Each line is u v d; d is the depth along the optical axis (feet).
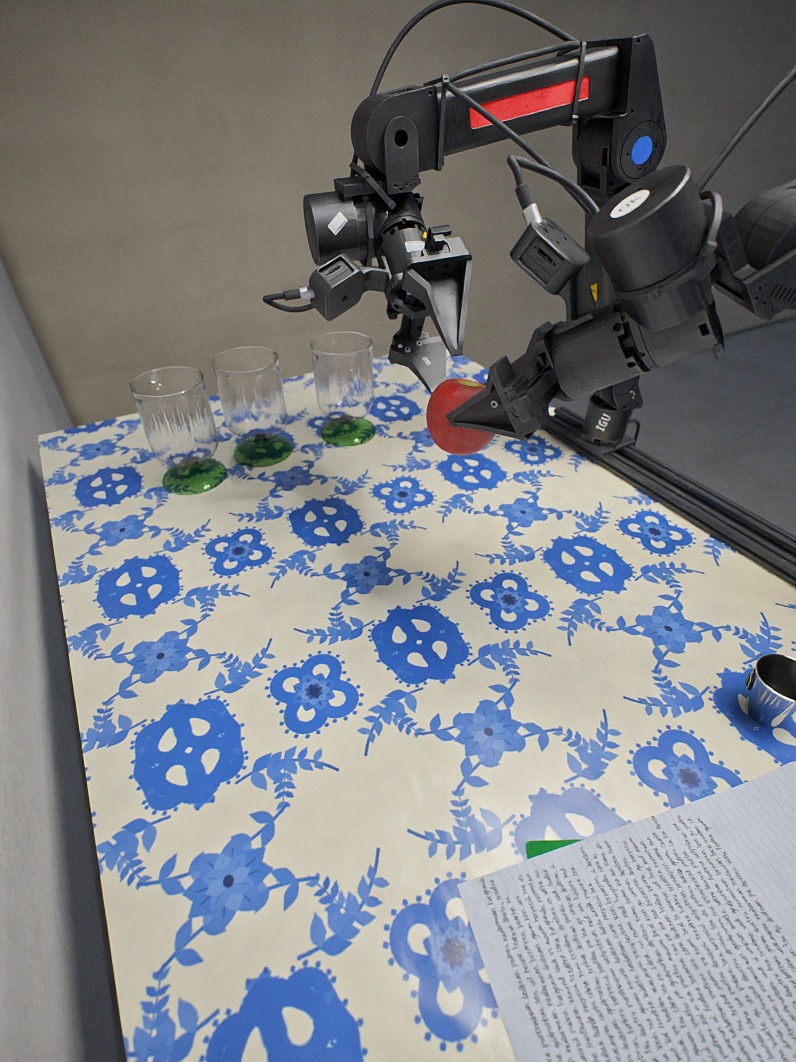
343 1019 1.111
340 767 1.518
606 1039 1.082
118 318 5.732
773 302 1.131
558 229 1.336
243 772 1.510
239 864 1.333
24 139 4.660
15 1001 1.140
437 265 1.555
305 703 1.675
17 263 5.093
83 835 1.880
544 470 2.656
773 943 1.198
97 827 1.402
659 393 9.016
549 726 1.609
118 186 5.132
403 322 1.851
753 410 8.531
